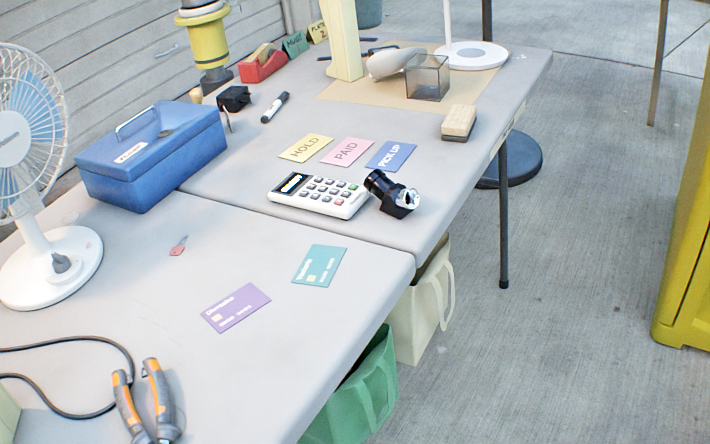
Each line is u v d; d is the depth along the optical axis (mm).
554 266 1800
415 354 1519
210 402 621
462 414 1399
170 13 3130
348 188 905
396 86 1271
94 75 2785
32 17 2337
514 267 1822
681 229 1376
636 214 1961
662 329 1432
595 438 1270
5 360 698
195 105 1085
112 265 852
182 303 764
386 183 861
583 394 1385
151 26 3031
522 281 1765
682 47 3345
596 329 1558
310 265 798
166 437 562
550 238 1916
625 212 1979
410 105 1181
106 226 946
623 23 3793
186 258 845
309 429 1262
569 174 2222
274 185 984
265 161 1057
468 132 1037
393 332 1494
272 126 1175
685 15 3963
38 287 790
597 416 1321
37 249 816
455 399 1441
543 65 1315
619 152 2320
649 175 2155
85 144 2844
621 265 1757
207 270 816
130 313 757
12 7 2221
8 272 829
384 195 856
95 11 2660
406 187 931
